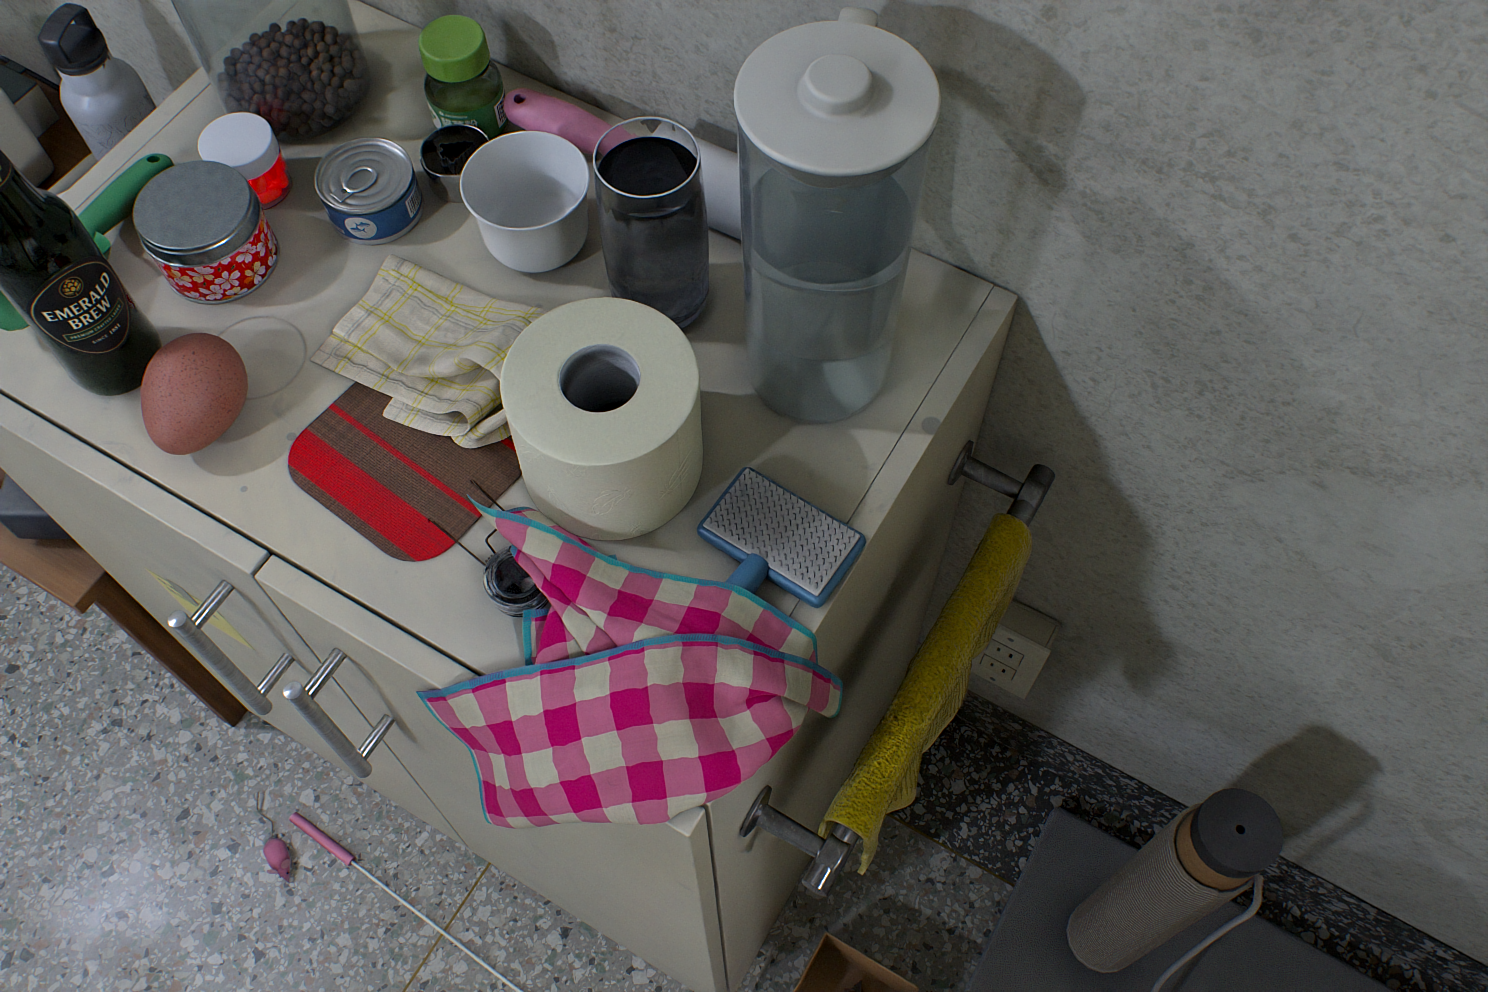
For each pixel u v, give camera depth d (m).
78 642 1.602
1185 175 0.731
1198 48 0.663
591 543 0.794
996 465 1.069
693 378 0.737
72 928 1.441
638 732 0.711
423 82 0.977
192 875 1.468
